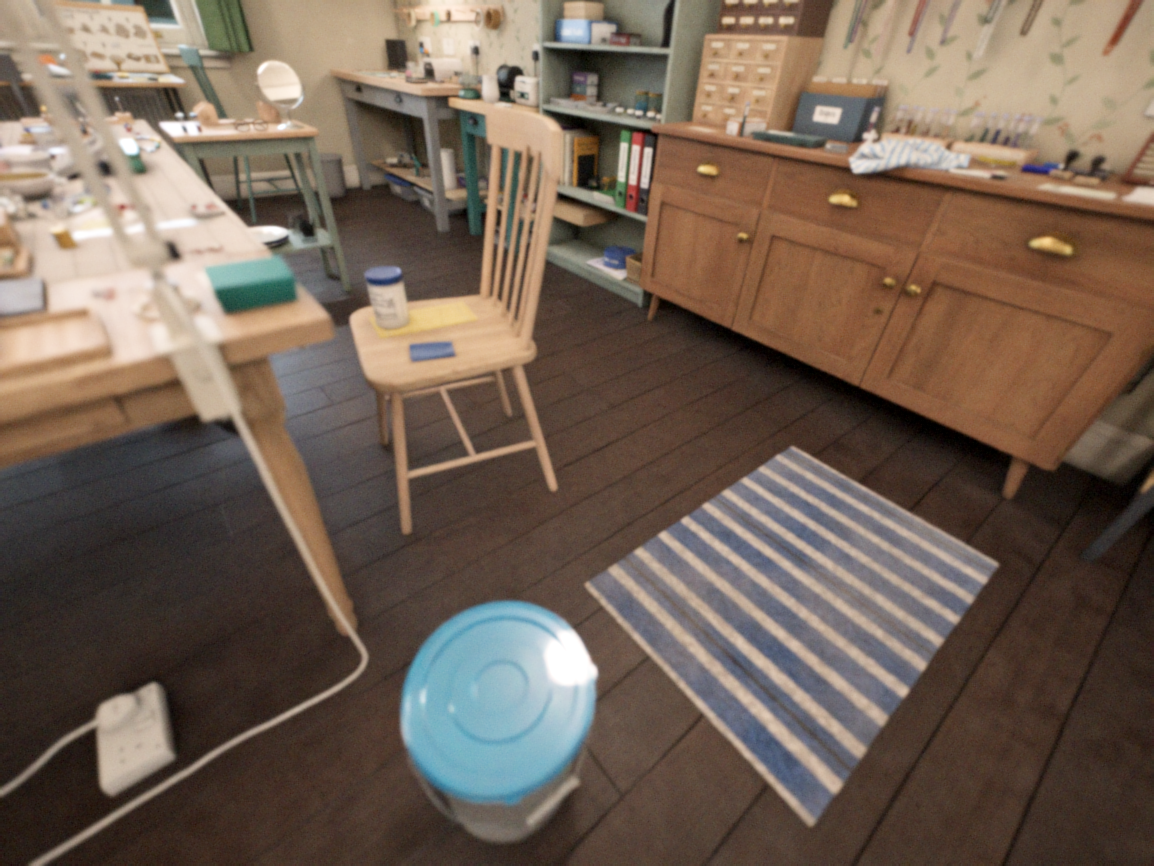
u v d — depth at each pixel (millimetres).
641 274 2279
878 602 1217
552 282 2771
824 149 1584
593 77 2533
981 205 1304
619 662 1079
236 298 641
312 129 2153
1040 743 989
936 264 1406
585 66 2625
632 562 1282
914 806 897
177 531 1316
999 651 1136
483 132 2878
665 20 2063
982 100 1540
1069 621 1205
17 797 865
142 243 514
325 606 1160
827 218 1600
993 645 1147
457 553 1291
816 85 1763
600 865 815
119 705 923
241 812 855
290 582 1206
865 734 981
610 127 2638
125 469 1491
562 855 823
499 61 3169
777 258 1761
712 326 2404
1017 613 1216
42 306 617
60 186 1076
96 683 1012
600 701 1014
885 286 1494
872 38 1690
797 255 1703
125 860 805
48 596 1159
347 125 4051
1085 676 1106
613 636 1126
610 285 2693
